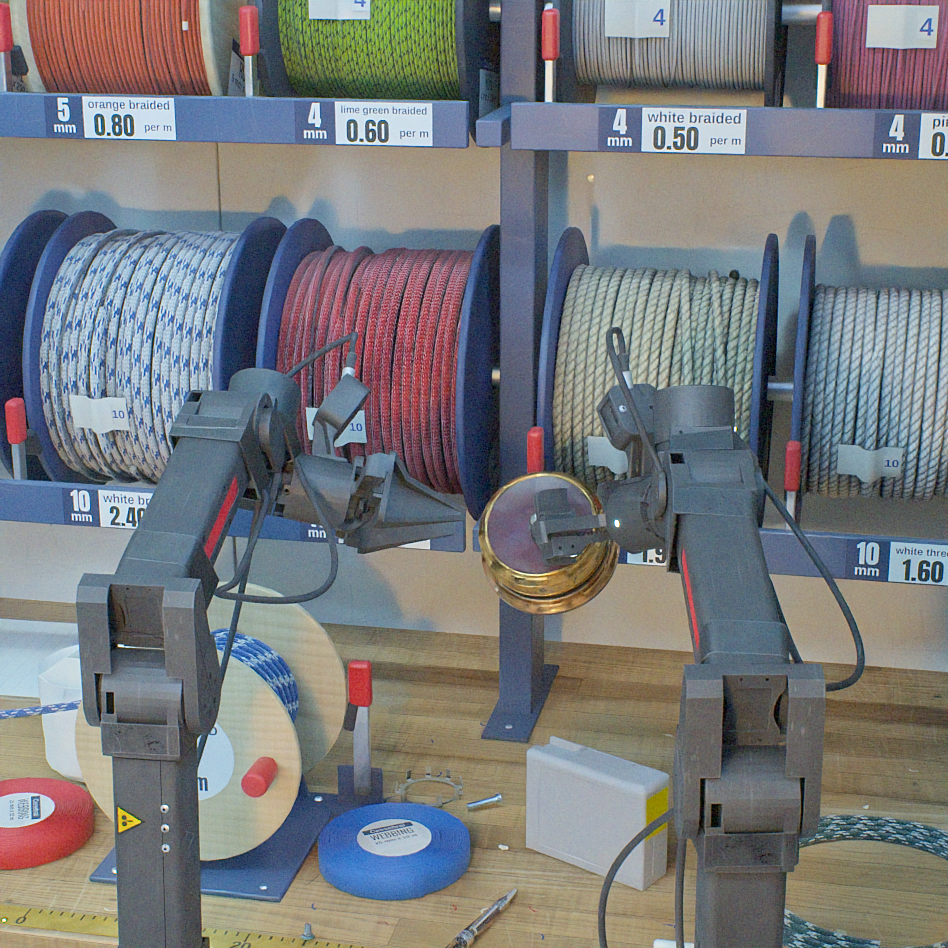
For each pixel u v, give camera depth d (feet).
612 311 5.885
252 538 4.611
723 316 5.823
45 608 7.511
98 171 6.990
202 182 6.916
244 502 4.983
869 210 6.436
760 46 5.564
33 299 6.096
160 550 4.283
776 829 3.729
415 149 6.709
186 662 4.173
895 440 5.711
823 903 5.291
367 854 5.406
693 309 5.860
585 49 5.689
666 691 6.709
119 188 6.993
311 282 6.101
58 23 5.843
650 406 4.788
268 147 6.823
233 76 5.948
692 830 3.739
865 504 6.749
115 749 4.249
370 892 5.303
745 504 4.159
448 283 6.007
